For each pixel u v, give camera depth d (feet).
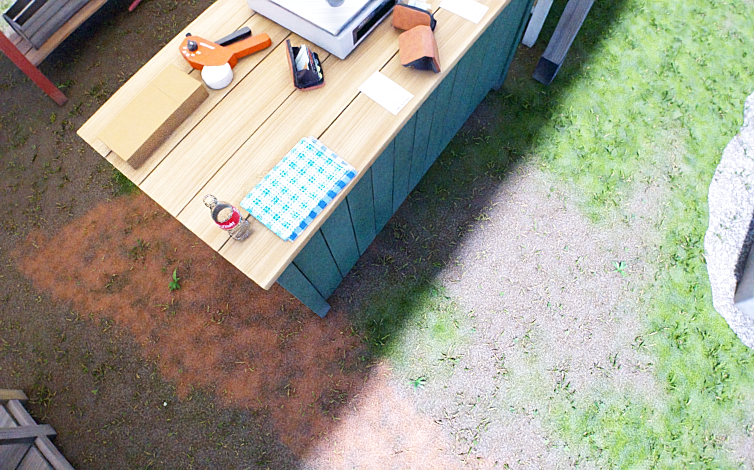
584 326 5.506
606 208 6.057
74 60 6.958
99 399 5.157
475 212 6.026
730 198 6.125
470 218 5.996
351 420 5.131
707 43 7.172
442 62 3.415
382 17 3.472
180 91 3.143
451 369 5.331
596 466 4.938
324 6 3.167
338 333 5.471
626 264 5.783
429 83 3.345
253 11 3.605
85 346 5.376
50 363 5.288
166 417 5.109
